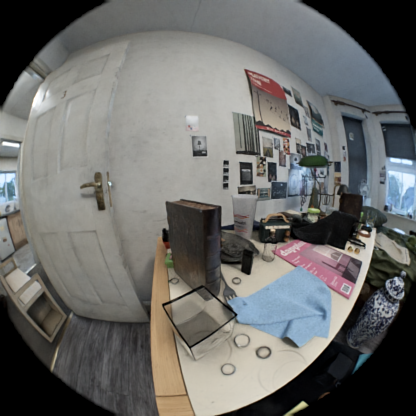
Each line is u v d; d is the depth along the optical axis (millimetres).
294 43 334
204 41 493
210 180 735
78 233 465
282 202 935
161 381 57
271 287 236
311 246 355
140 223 668
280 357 79
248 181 804
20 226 882
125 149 572
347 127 894
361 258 192
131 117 541
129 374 222
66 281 450
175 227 270
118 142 552
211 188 746
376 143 559
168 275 320
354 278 145
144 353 410
